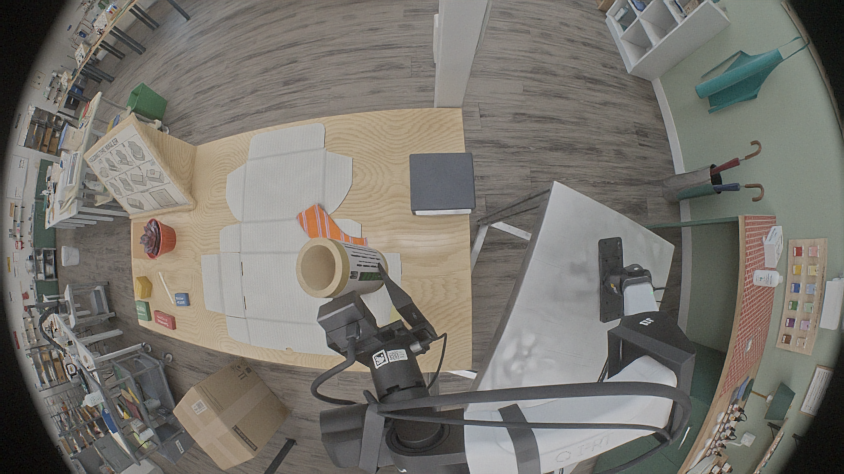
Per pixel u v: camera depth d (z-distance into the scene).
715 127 0.938
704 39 0.716
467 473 0.157
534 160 1.429
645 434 0.123
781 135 0.371
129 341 1.364
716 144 0.965
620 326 0.225
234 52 1.475
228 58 1.473
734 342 0.499
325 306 0.228
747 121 0.633
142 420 0.812
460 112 0.563
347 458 0.179
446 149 0.559
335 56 1.461
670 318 0.189
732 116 0.754
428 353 0.541
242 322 0.539
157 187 0.467
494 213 1.060
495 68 1.456
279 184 0.553
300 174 0.554
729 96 0.723
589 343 0.515
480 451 0.140
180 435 1.146
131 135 0.316
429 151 0.559
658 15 0.952
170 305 0.542
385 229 0.552
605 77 1.460
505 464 0.135
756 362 0.480
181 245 0.550
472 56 0.383
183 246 0.550
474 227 1.413
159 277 0.545
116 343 1.357
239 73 1.464
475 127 1.437
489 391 0.106
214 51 1.481
